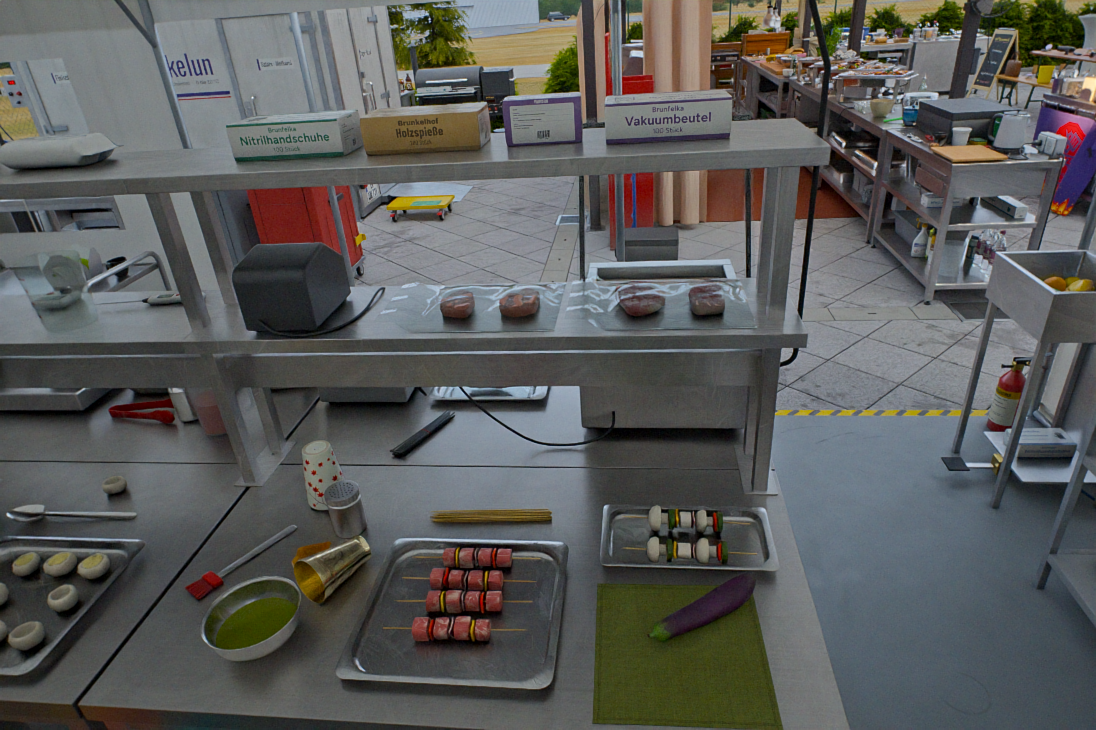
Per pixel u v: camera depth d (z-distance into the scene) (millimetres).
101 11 2830
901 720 1925
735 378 1408
